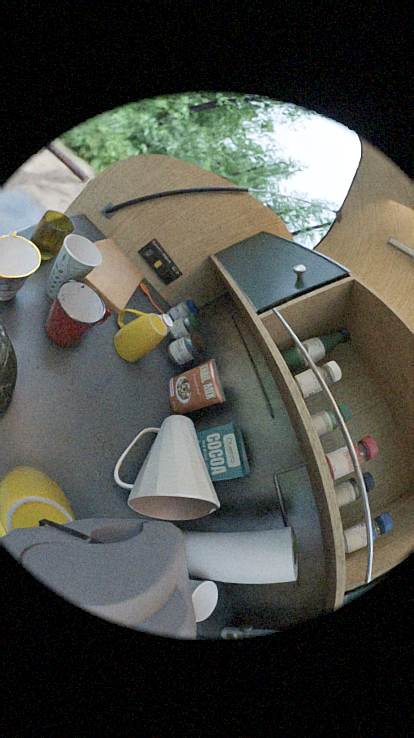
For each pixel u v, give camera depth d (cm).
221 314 64.1
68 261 13.7
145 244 44.7
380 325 18.7
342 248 38.6
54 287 16.1
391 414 20.0
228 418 42.2
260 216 40.9
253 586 12.7
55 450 12.1
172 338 54.9
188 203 35.0
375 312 18.8
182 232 44.0
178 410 39.7
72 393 18.0
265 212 39.4
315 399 33.0
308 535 17.5
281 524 22.1
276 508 24.9
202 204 36.0
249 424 38.5
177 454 20.8
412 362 12.4
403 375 15.2
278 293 27.3
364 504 7.3
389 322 15.9
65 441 14.0
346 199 25.8
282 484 27.4
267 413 37.6
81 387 19.9
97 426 19.8
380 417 21.8
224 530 26.5
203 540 15.9
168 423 29.5
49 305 16.9
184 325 57.5
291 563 7.6
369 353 25.2
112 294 31.5
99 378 23.9
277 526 22.2
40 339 14.7
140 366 36.1
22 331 11.8
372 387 25.7
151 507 18.7
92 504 12.3
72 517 5.2
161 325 32.4
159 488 14.3
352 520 14.2
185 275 59.5
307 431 14.9
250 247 42.6
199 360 57.8
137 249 45.4
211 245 50.2
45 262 15.8
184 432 27.0
